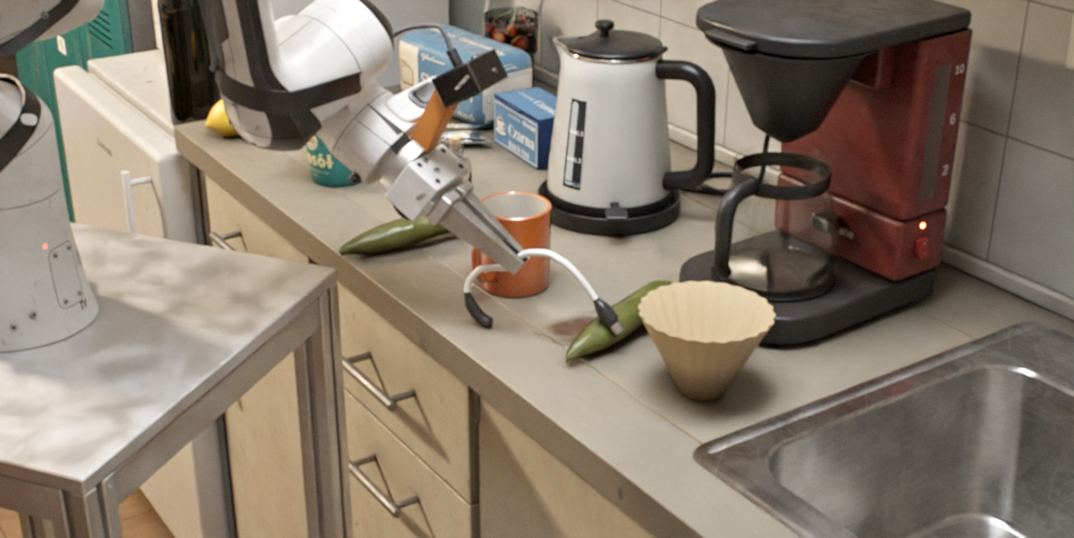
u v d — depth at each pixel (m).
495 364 1.372
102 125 2.271
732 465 1.204
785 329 1.388
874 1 1.400
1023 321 1.462
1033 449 1.371
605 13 2.045
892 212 1.428
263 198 1.777
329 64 1.282
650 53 1.613
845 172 1.469
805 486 1.275
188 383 1.261
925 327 1.449
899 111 1.387
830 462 1.285
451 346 1.418
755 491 1.165
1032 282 1.499
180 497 2.414
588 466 1.241
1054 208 1.455
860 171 1.451
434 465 1.602
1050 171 1.449
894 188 1.418
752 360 1.382
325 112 1.295
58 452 1.155
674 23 1.915
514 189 1.799
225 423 2.303
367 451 1.767
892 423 1.320
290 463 2.027
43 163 1.286
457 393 1.506
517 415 1.333
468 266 1.582
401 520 1.725
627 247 1.633
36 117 1.269
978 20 1.481
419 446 1.625
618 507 1.273
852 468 1.306
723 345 1.234
